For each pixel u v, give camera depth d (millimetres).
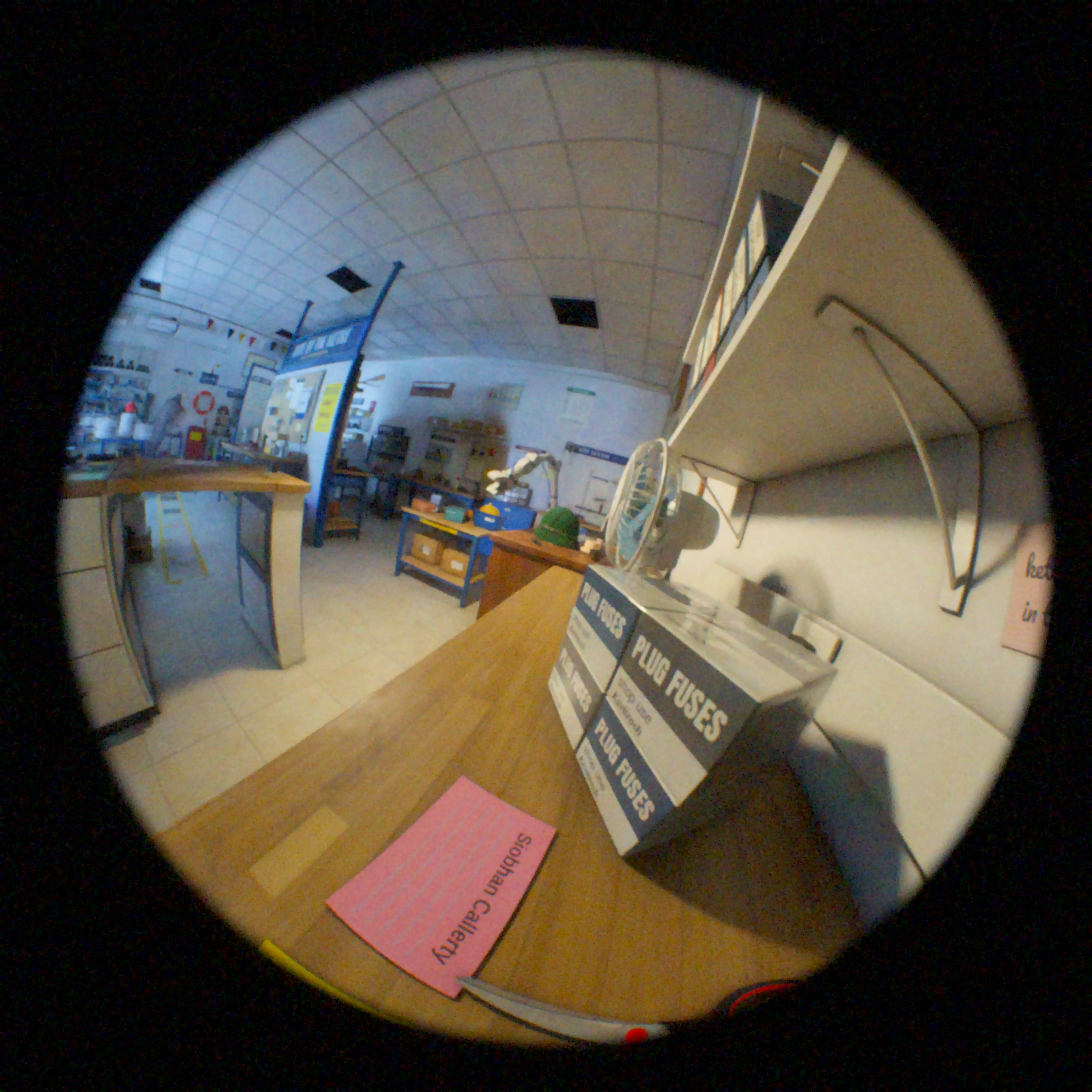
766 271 136
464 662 289
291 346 2379
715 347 322
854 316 77
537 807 143
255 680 731
